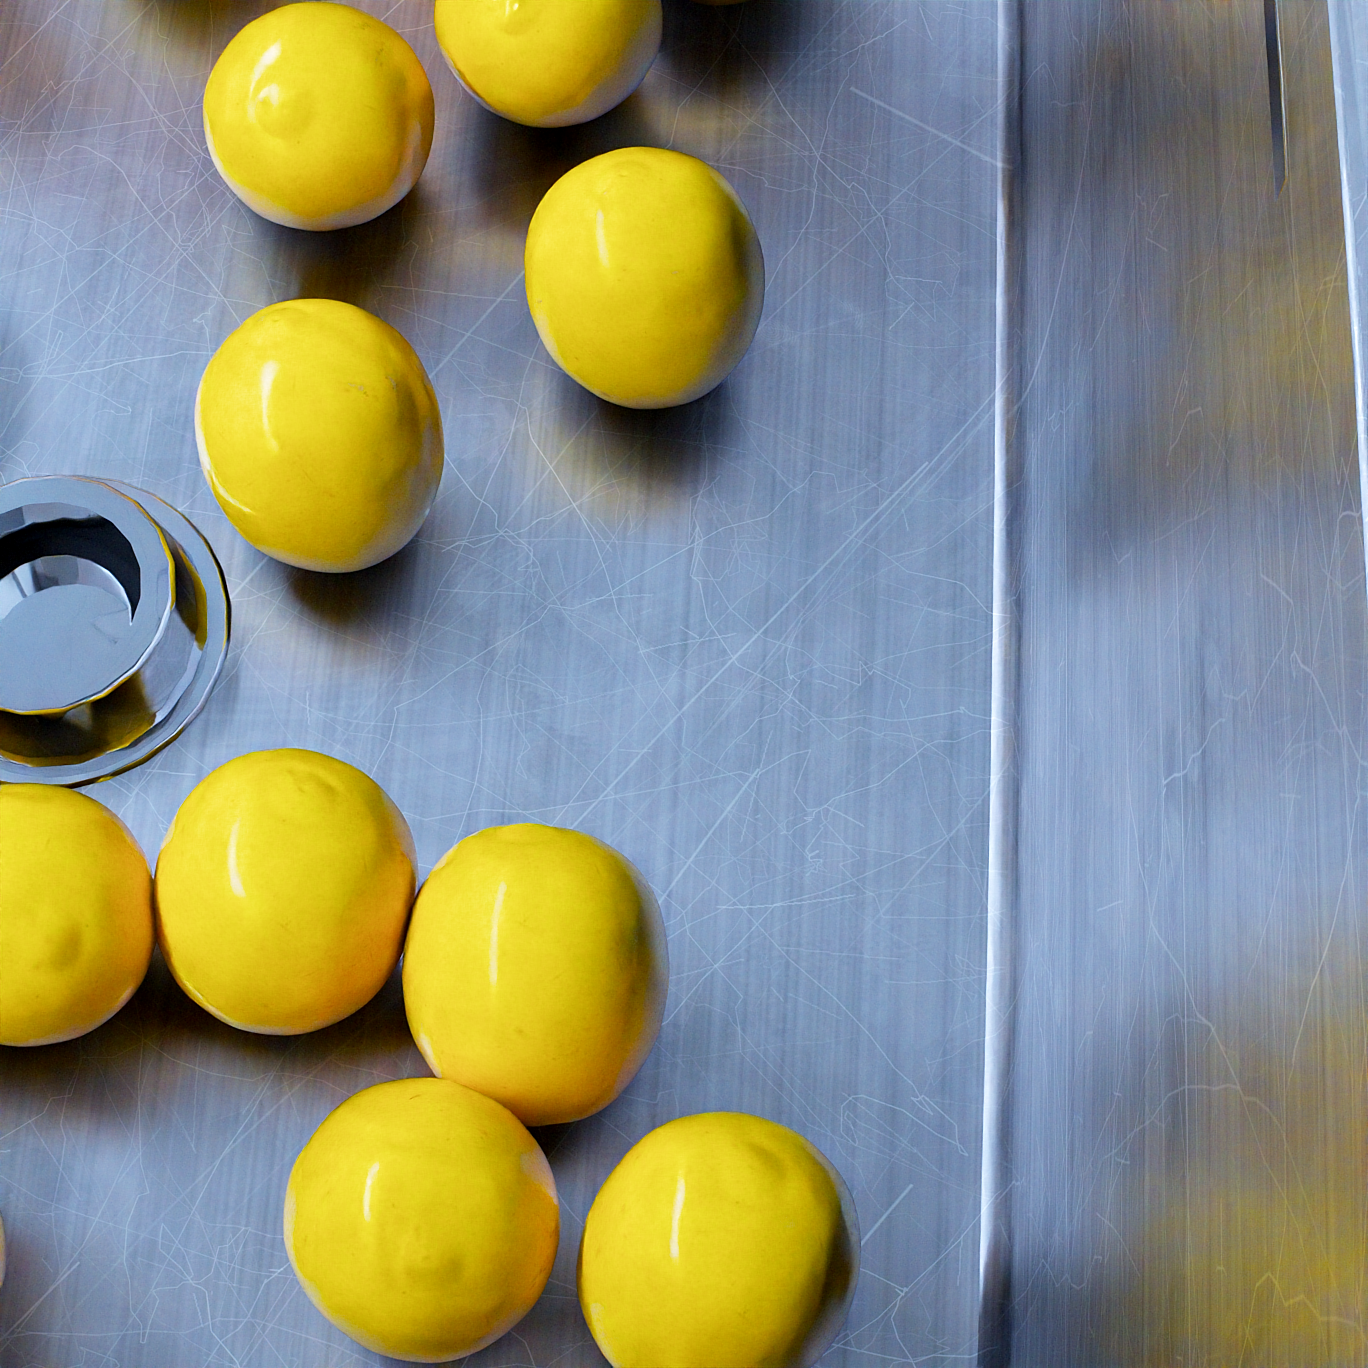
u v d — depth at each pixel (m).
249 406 0.682
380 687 0.721
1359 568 0.406
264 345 0.688
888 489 0.749
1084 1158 0.575
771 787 0.711
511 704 0.720
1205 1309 0.458
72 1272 0.653
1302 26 0.465
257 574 0.734
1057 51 0.738
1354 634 0.406
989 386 0.764
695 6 0.818
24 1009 0.627
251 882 0.627
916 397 0.762
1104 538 0.615
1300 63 0.464
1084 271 0.670
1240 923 0.460
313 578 0.734
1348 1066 0.388
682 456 0.752
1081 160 0.686
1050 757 0.662
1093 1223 0.559
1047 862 0.654
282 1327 0.649
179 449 0.750
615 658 0.726
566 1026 0.626
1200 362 0.529
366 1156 0.600
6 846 0.627
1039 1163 0.627
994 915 0.697
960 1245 0.661
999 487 0.750
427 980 0.635
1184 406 0.541
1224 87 0.524
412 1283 0.594
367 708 0.718
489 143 0.795
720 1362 0.596
